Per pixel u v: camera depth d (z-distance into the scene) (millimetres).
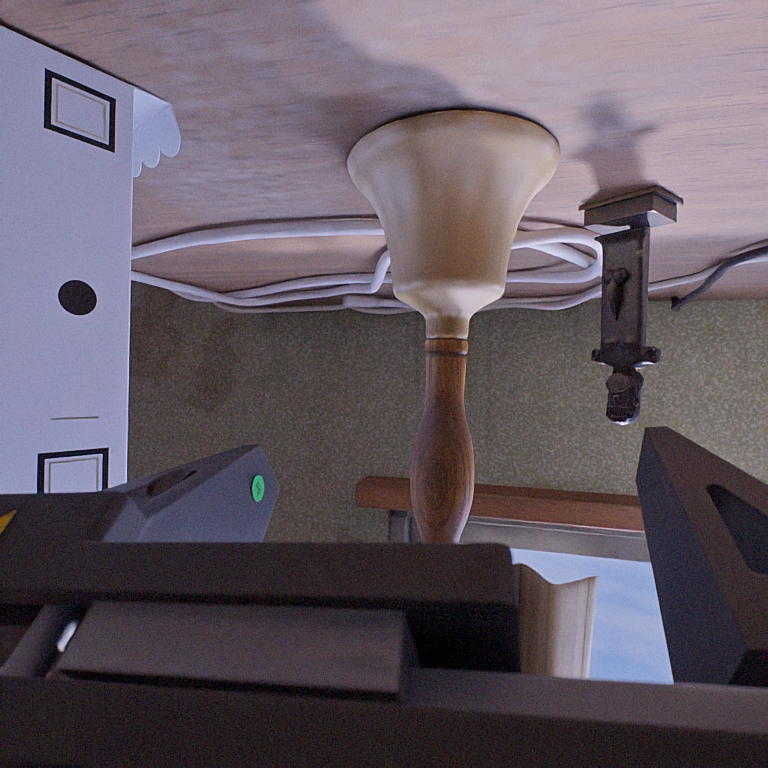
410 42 128
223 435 642
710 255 325
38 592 63
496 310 559
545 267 371
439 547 57
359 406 598
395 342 587
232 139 183
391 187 179
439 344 192
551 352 545
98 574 63
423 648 59
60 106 133
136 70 142
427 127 160
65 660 57
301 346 615
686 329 513
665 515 92
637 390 233
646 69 136
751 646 65
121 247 147
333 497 607
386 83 146
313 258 361
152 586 60
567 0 112
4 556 68
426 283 179
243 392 635
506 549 55
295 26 123
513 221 184
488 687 52
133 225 292
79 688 51
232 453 113
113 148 144
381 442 592
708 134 170
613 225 238
